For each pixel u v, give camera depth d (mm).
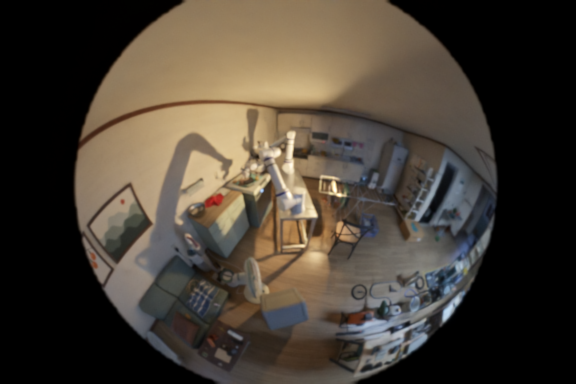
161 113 700
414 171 2278
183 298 759
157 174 855
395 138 2985
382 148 3339
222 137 1785
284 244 2037
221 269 1472
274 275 1523
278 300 706
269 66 522
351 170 3577
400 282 1018
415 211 1950
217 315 782
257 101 2053
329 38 203
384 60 213
